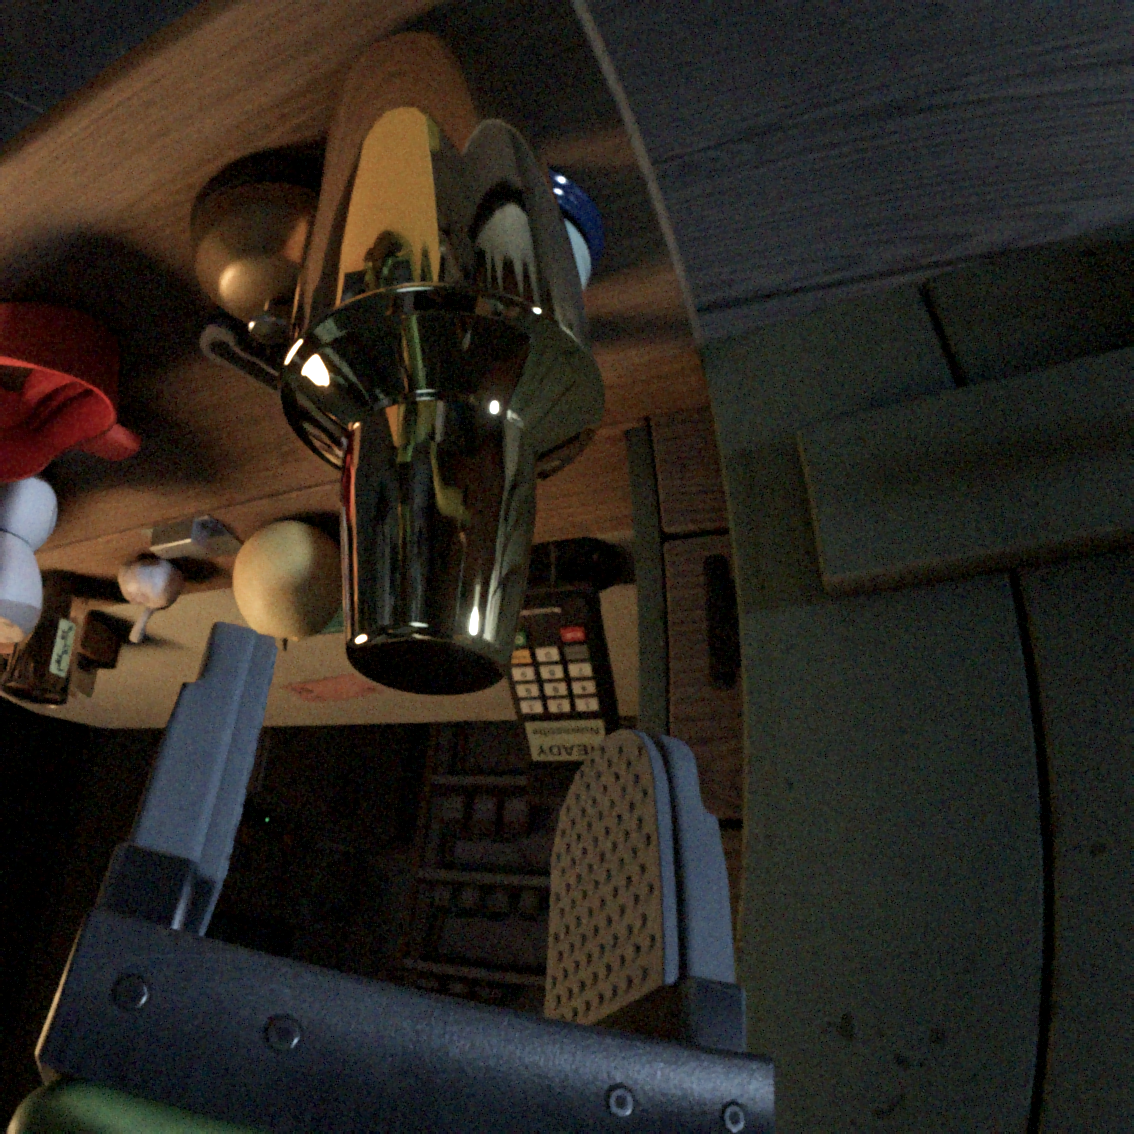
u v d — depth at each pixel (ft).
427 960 9.608
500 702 2.919
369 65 0.712
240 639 0.415
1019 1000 0.409
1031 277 0.509
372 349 0.581
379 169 0.612
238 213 0.968
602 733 1.749
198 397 1.533
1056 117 0.582
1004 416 0.515
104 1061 0.269
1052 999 0.381
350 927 10.754
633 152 0.752
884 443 0.648
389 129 0.630
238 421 1.571
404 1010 0.272
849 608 0.694
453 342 0.543
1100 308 0.425
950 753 0.551
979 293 0.577
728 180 1.146
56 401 1.577
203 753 0.370
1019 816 0.466
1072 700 0.438
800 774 0.699
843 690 0.679
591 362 0.533
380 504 0.571
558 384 0.547
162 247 1.186
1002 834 0.478
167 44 0.852
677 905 0.307
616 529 1.492
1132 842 0.348
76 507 2.089
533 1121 0.240
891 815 0.592
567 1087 0.246
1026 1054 0.383
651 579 1.109
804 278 0.993
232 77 0.863
